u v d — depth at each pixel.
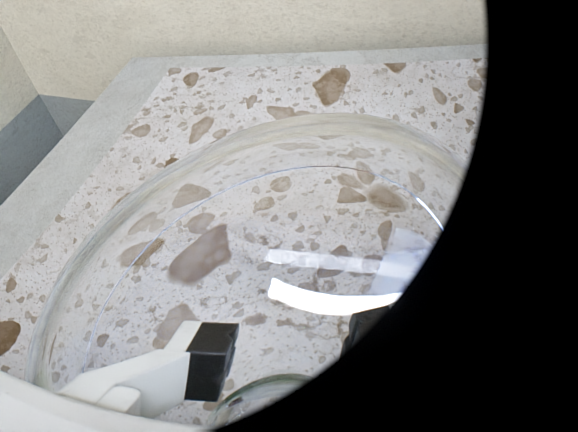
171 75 0.946
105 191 0.684
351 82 0.597
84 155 0.814
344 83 0.607
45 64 1.608
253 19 0.878
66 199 0.708
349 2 0.674
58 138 1.879
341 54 0.682
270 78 0.747
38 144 1.786
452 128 0.347
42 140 1.805
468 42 0.461
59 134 1.885
